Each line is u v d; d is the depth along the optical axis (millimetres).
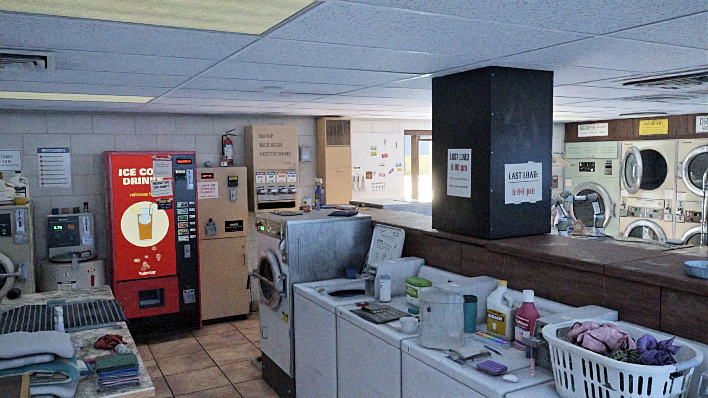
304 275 3907
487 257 3070
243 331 5750
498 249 2956
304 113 6268
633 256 2576
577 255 2618
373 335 2899
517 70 3115
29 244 4530
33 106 5034
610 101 5257
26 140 5362
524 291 2513
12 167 5320
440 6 1808
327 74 3283
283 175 6294
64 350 2108
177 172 5347
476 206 3189
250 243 6489
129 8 1796
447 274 3297
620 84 3955
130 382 2224
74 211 5490
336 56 2700
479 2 1760
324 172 6636
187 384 4424
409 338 2700
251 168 6188
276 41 2336
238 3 1753
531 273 2790
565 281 2605
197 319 5560
